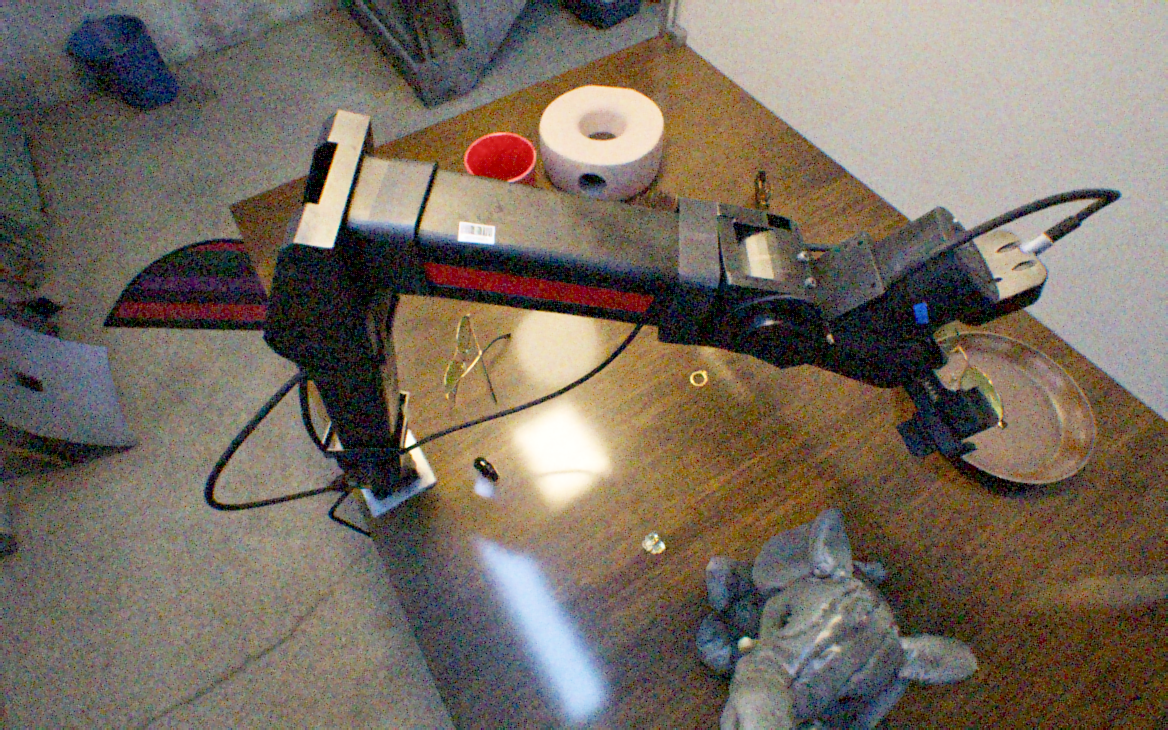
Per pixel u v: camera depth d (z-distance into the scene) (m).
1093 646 0.536
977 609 0.553
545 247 0.248
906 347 0.349
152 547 1.381
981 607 0.554
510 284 0.263
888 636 0.358
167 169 2.068
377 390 0.370
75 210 1.968
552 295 0.272
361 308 0.265
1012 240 0.321
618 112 0.829
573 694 0.521
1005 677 0.524
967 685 0.521
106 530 1.403
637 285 0.264
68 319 1.732
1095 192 0.267
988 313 0.322
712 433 0.650
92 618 1.301
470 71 2.199
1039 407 0.656
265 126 2.185
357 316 0.262
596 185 0.852
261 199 0.852
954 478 0.620
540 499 0.614
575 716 0.512
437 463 0.636
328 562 1.358
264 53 2.432
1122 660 0.529
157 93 2.210
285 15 2.504
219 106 2.251
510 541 0.592
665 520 0.601
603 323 0.730
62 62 2.192
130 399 1.589
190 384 1.611
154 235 1.903
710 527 0.596
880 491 0.614
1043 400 0.660
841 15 0.748
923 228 0.275
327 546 1.377
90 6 2.118
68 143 2.149
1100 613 0.550
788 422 0.656
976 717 0.508
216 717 1.200
